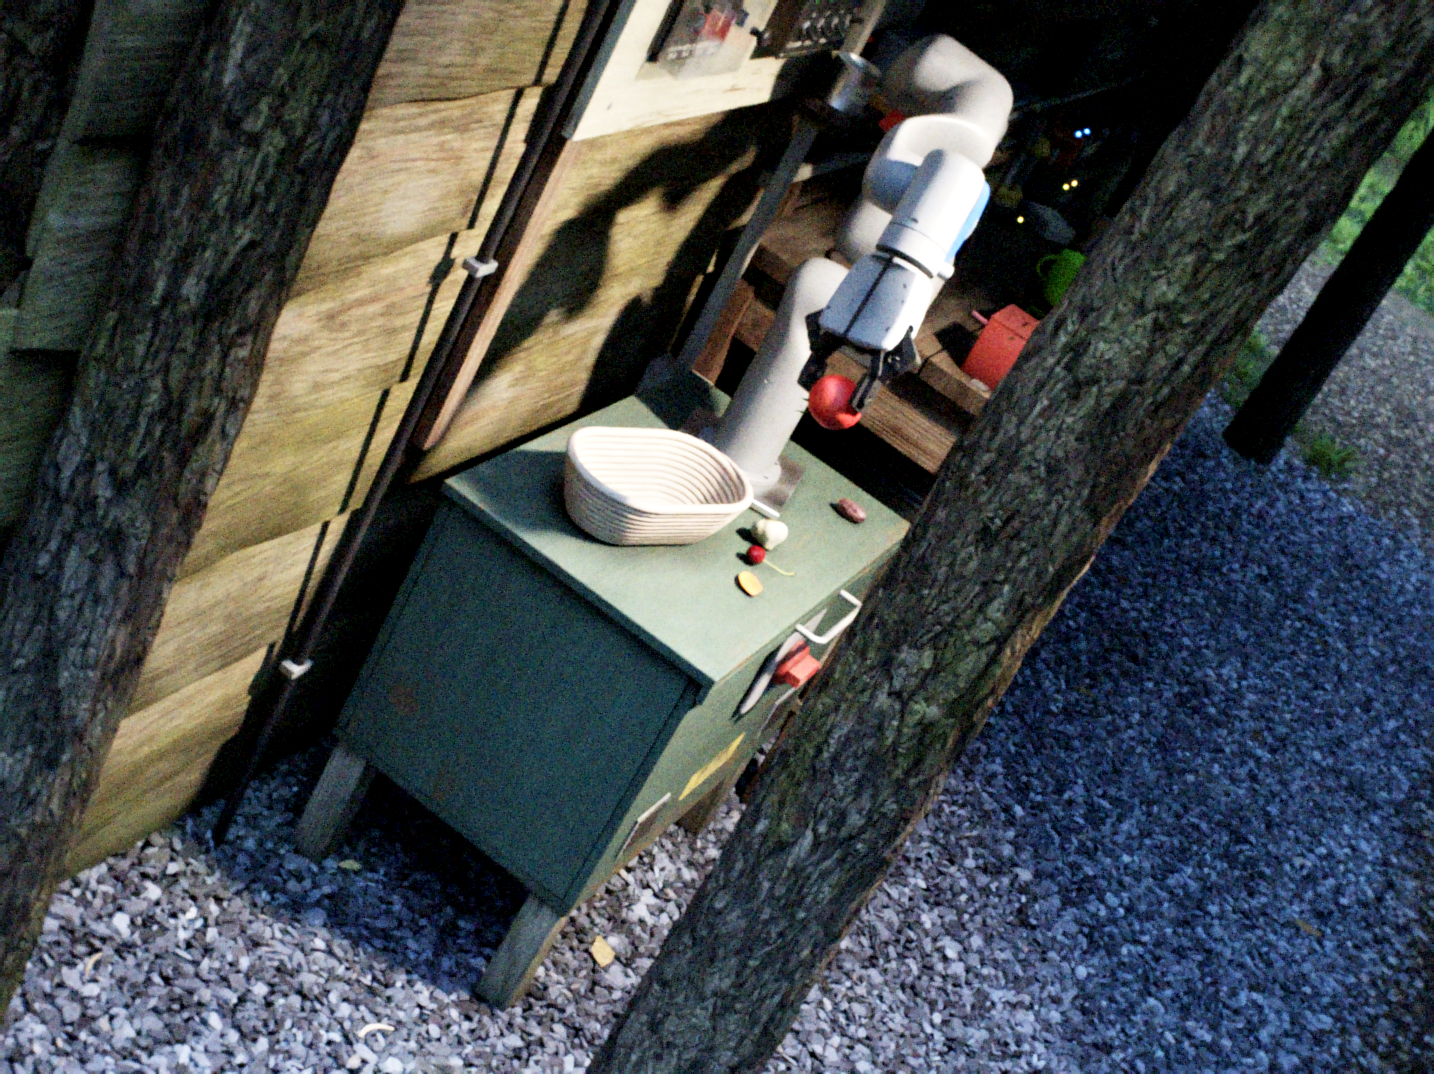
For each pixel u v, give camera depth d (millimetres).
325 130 1562
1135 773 3986
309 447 2244
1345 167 1571
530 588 2423
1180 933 3573
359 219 2004
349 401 2266
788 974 2007
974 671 1821
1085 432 1693
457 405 2448
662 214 2744
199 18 1582
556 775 2485
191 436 1693
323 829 2685
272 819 2745
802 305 2635
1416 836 4332
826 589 2637
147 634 1829
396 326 2234
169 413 1670
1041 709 4013
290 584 2431
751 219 2905
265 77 1519
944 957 3223
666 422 2817
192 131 1560
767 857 1955
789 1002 2033
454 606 2478
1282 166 1565
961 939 3252
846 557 2738
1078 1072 3120
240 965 2504
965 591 1782
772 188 2877
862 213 2650
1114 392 1670
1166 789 3983
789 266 2960
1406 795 4480
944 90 2500
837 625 2614
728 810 3257
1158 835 3823
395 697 2557
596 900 2919
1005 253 3484
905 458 4073
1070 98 4278
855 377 2998
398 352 2274
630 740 2423
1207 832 3933
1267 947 3681
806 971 2019
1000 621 1792
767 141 2904
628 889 2973
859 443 3316
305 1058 2443
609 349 2892
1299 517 5627
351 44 1524
